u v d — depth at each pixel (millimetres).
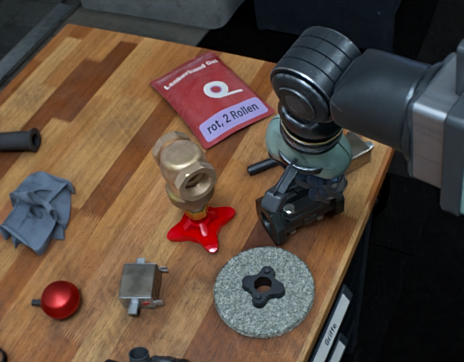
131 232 802
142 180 860
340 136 533
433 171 387
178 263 761
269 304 696
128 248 786
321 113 443
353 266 1036
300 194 724
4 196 876
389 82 389
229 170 851
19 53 2565
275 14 2323
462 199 373
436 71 378
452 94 359
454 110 336
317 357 755
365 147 808
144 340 696
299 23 2303
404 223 1738
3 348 708
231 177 842
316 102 434
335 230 763
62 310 701
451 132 337
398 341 1499
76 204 847
